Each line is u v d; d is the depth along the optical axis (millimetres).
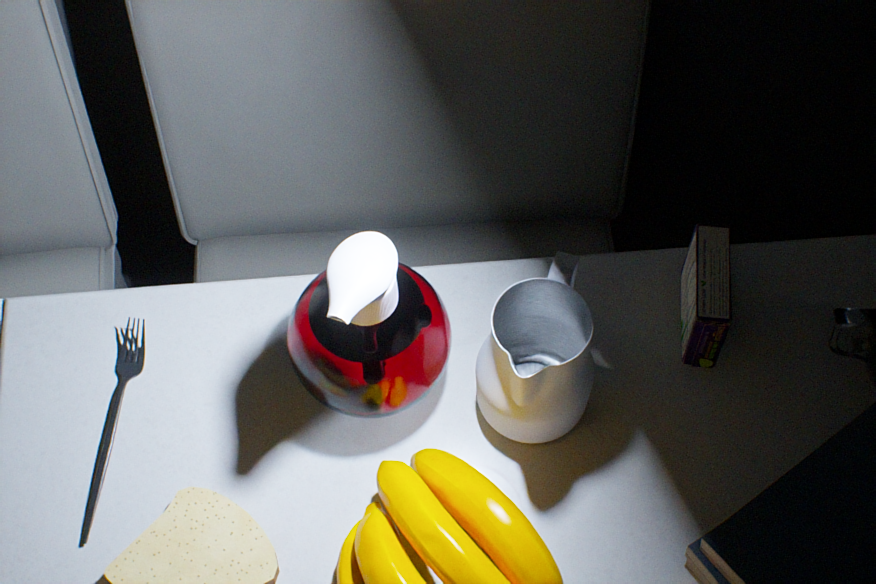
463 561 904
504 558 918
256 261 1473
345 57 1280
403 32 1260
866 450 971
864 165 1771
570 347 1056
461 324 1094
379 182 1426
